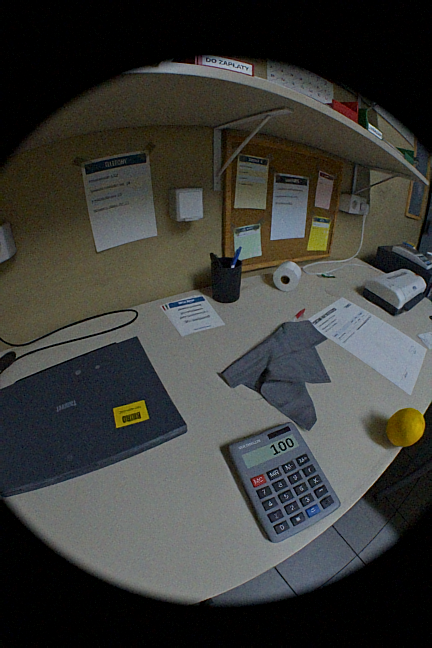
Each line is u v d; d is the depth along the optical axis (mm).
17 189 277
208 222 552
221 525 203
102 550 159
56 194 335
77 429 269
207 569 157
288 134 419
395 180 801
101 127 277
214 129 398
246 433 308
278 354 413
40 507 180
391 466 829
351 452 268
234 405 347
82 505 201
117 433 274
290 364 394
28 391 309
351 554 527
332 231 765
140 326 503
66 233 395
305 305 579
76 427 272
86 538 166
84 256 447
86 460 235
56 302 464
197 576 149
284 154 505
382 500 698
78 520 183
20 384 318
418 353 422
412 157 386
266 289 641
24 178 273
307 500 210
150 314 540
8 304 390
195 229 548
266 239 654
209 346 454
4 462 196
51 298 451
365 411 322
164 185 445
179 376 392
